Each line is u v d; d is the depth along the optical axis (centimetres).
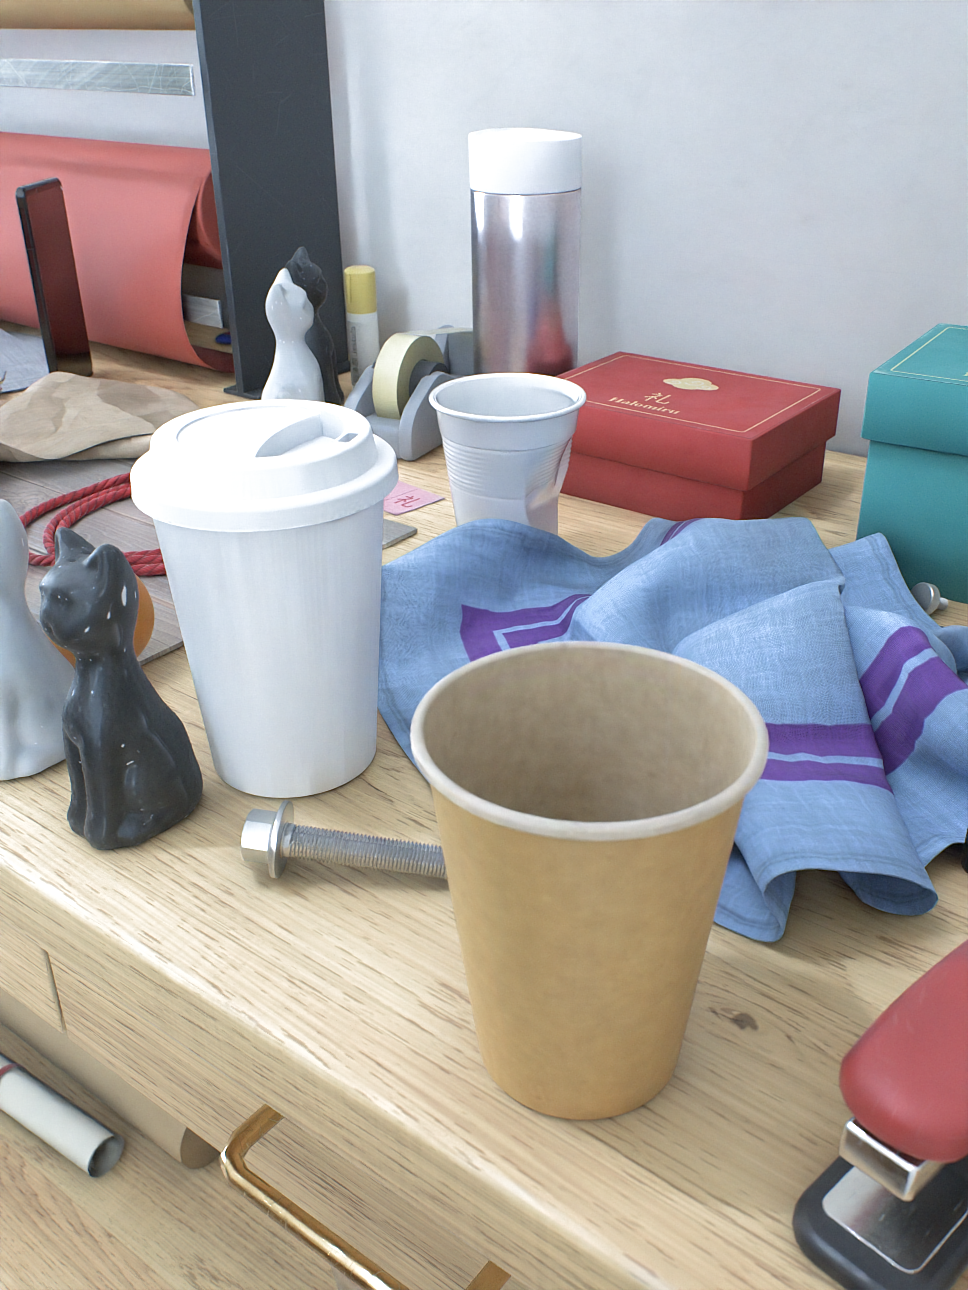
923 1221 29.6
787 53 74.7
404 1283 47.6
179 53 106.0
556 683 34.9
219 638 43.4
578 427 72.6
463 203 93.7
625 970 30.0
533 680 34.7
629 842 27.5
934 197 72.7
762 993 37.7
